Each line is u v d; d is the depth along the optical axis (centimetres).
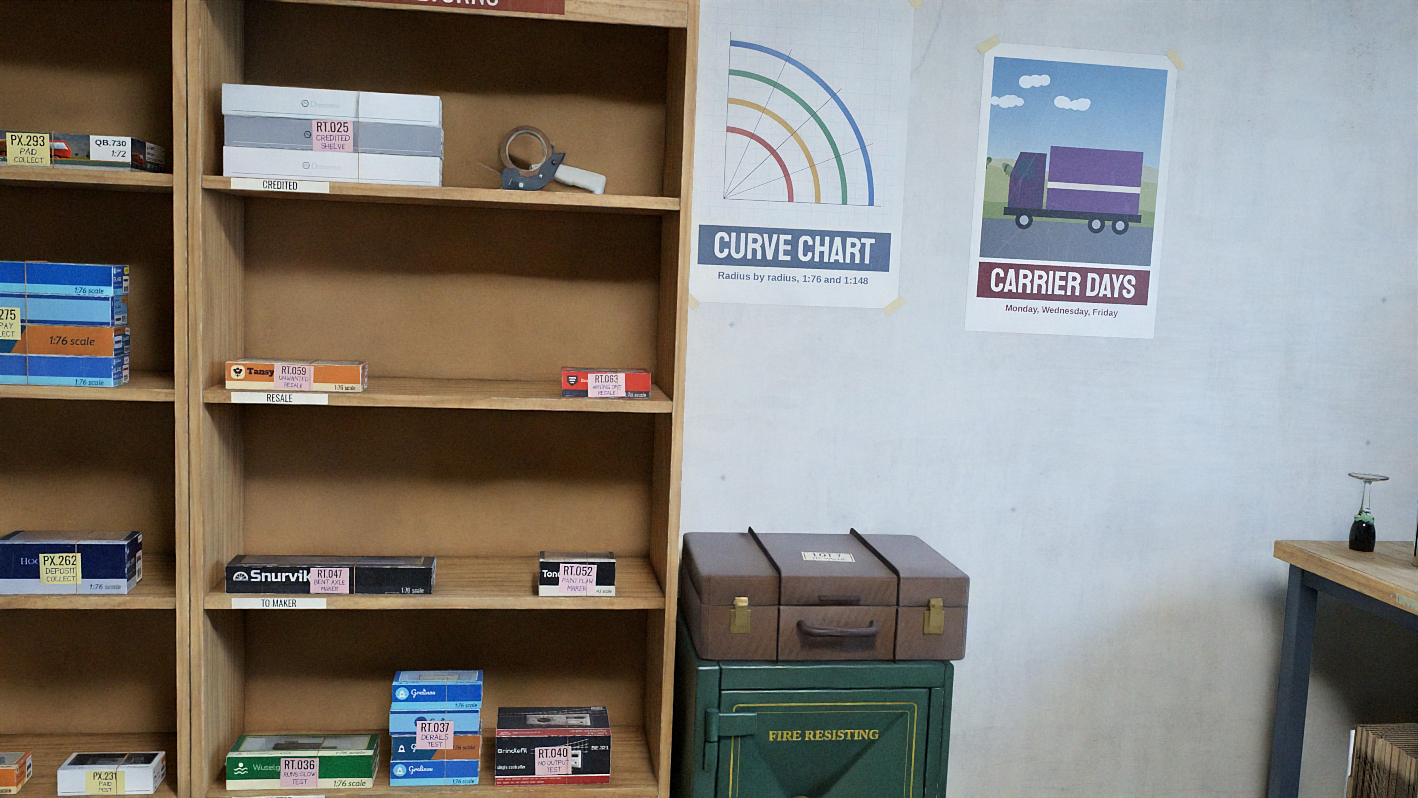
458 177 226.5
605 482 236.7
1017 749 255.7
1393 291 255.7
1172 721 259.9
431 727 210.7
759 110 233.3
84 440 222.7
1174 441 252.8
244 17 218.4
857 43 234.4
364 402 200.5
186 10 190.2
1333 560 224.8
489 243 228.6
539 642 238.5
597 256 231.7
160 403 223.8
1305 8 246.1
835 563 213.1
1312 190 250.7
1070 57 240.4
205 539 200.8
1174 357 250.7
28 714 226.8
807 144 235.3
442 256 227.7
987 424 246.8
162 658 229.0
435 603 205.8
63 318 193.6
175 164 192.0
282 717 233.3
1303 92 248.0
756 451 240.9
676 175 210.2
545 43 226.0
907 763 207.5
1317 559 227.4
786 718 203.7
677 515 209.4
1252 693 261.8
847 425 242.8
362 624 233.4
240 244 219.8
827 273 238.7
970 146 239.8
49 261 218.5
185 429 196.7
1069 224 244.3
